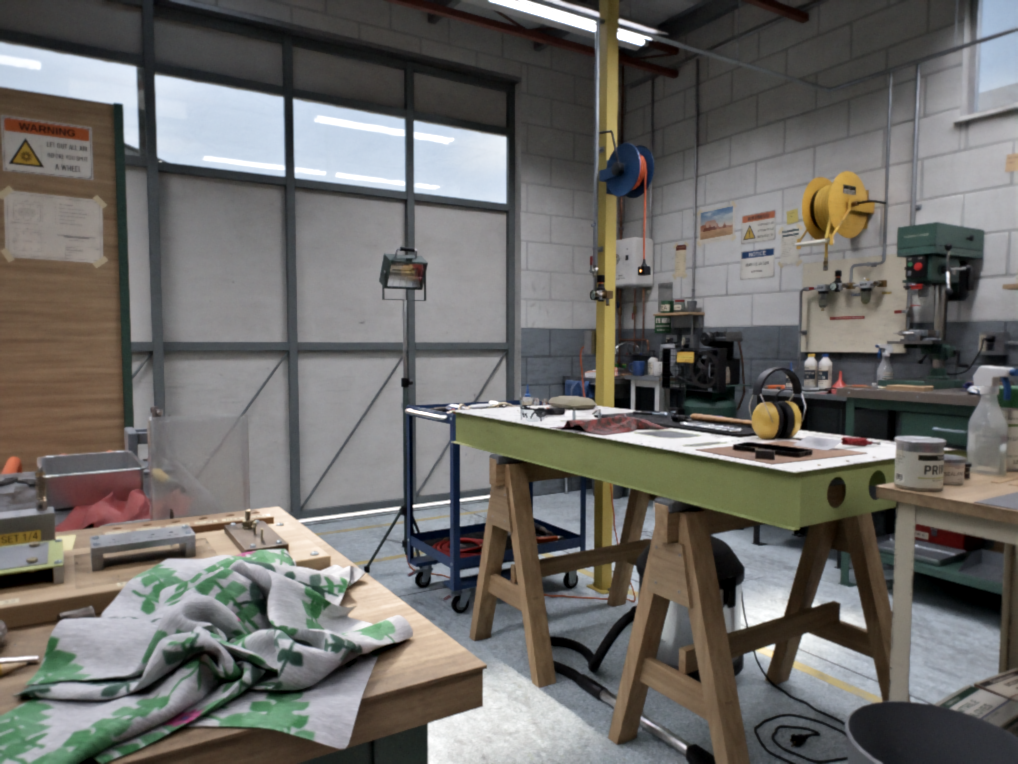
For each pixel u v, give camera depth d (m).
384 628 0.511
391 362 4.621
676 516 1.730
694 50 3.299
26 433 2.401
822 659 2.494
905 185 3.590
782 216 4.206
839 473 1.533
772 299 4.282
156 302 3.792
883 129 3.676
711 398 4.170
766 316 4.323
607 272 3.076
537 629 2.322
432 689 0.466
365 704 0.441
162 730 0.395
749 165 4.392
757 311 4.377
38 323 2.401
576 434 2.082
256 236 4.138
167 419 3.947
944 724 1.374
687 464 1.714
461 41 4.623
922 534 3.315
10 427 2.377
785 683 2.317
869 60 3.725
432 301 4.749
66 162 2.414
